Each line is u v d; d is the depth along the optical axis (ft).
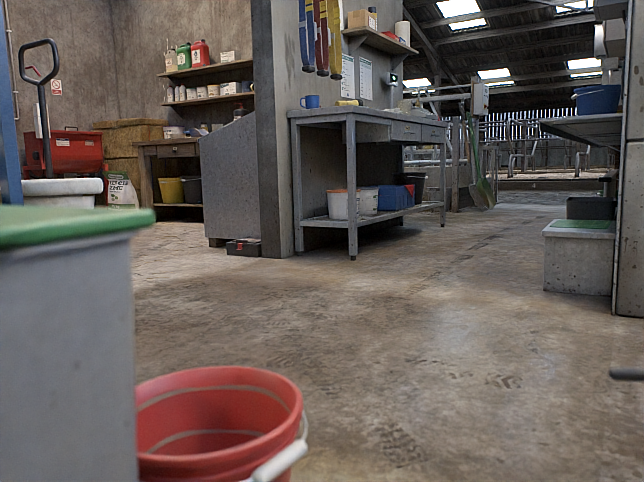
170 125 19.286
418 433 3.403
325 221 9.953
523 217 16.112
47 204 6.723
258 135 9.890
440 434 3.383
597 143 15.687
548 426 3.444
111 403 1.323
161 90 19.281
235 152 11.051
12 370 1.096
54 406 1.187
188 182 17.105
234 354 4.951
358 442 3.315
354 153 9.390
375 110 9.948
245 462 1.894
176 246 12.113
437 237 12.332
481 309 6.217
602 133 9.420
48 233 1.120
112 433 1.334
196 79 18.291
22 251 1.073
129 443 1.390
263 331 5.623
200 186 17.181
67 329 1.198
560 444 3.222
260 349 5.067
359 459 3.123
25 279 1.103
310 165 10.753
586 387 4.014
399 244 11.429
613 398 3.818
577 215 8.347
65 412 1.212
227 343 5.270
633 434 3.314
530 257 9.449
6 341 1.080
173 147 16.711
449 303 6.523
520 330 5.406
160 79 19.230
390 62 13.982
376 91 13.317
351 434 3.416
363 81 12.620
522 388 4.030
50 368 1.170
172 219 18.853
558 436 3.316
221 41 17.463
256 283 7.976
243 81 16.503
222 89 16.952
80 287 1.218
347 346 5.080
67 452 1.226
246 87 16.494
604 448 3.164
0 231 0.970
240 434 2.600
